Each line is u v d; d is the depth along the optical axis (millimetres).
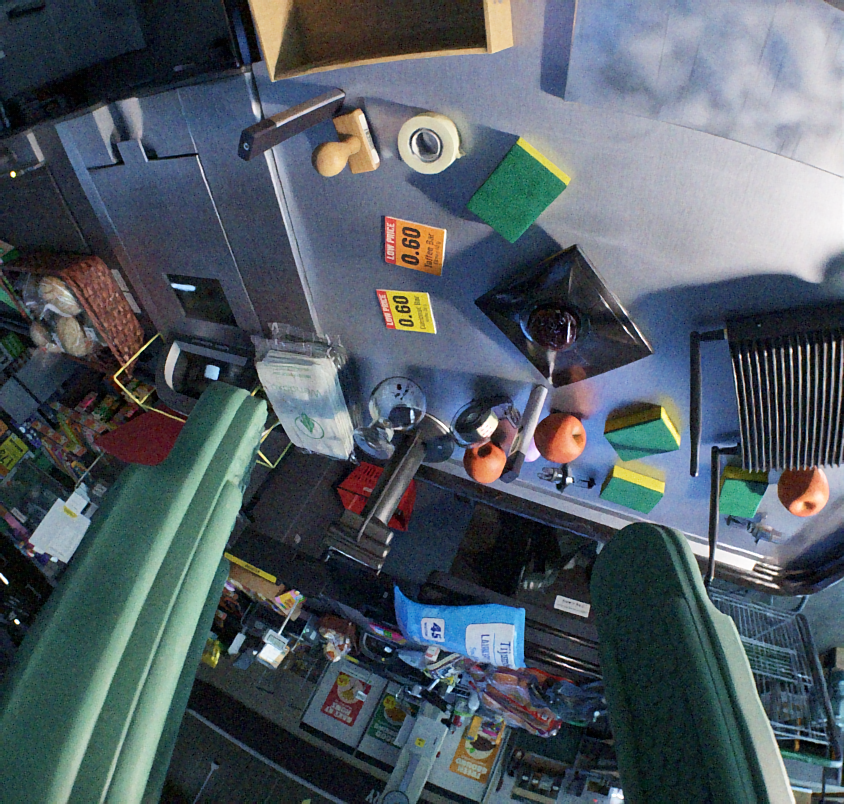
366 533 572
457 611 1401
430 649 1698
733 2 204
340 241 520
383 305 569
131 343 836
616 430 533
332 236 519
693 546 665
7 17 719
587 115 316
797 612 1438
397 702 5922
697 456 317
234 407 72
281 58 331
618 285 419
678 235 356
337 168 372
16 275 847
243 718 8639
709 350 423
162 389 792
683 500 604
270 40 313
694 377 369
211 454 64
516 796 7271
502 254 450
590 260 398
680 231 352
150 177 539
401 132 372
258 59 352
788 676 1213
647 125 301
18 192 689
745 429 428
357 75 360
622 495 616
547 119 332
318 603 2325
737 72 236
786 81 223
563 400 565
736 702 64
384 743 5950
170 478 57
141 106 452
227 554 2276
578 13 253
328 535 555
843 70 198
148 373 1008
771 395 385
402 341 607
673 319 418
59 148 557
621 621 96
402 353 624
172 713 54
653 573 91
